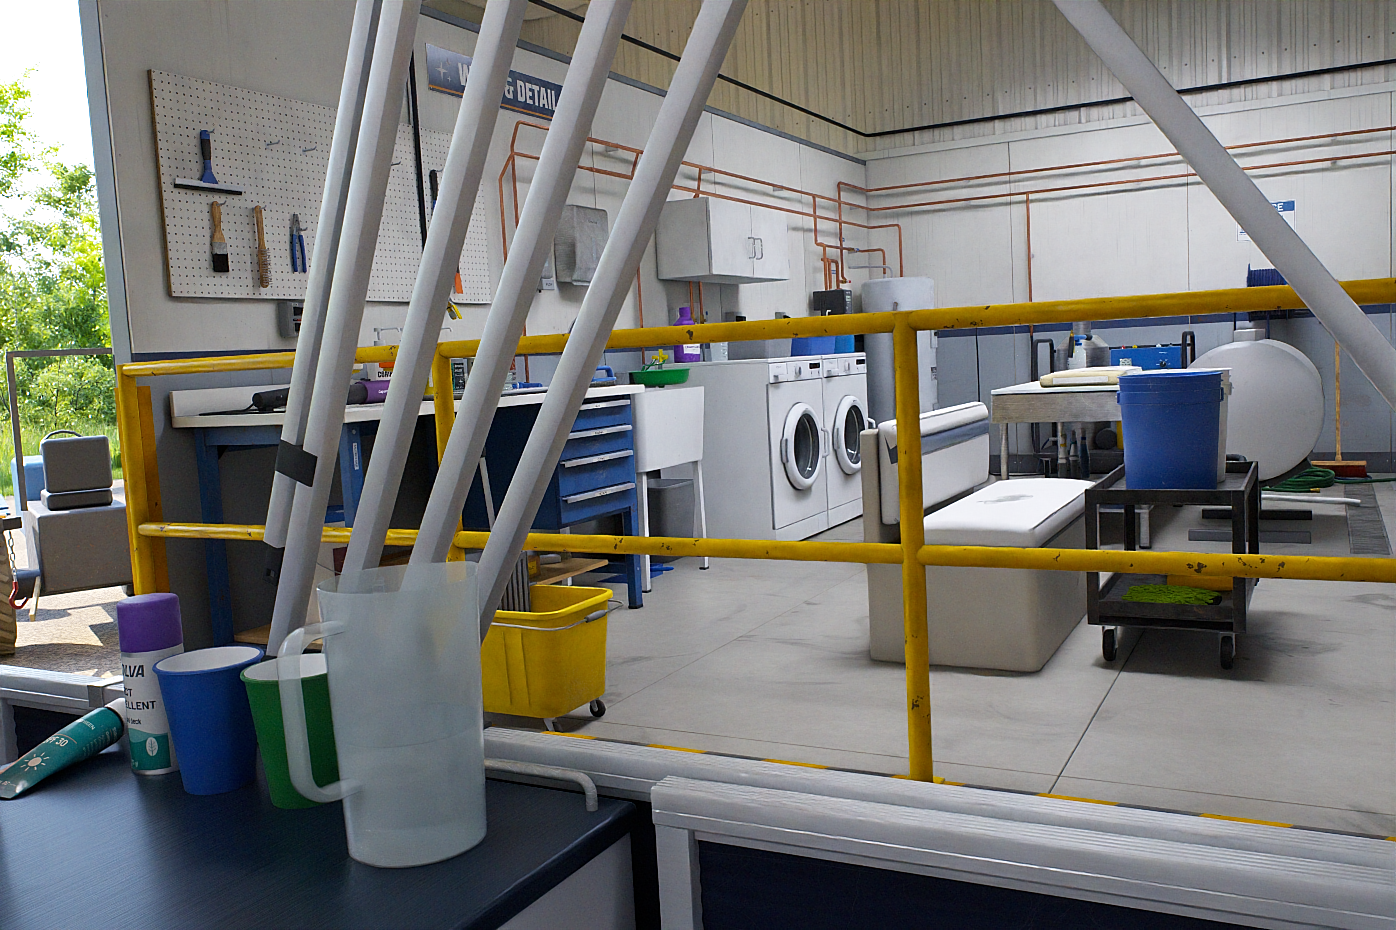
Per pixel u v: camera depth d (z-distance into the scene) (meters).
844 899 0.889
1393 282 1.914
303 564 1.184
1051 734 2.969
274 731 1.017
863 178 9.054
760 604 4.683
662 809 0.935
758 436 5.838
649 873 1.034
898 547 2.363
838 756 2.891
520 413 4.262
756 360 5.799
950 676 3.532
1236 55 7.831
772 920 0.920
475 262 4.874
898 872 0.866
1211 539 5.542
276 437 3.464
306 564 1.188
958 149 8.743
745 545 2.519
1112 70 0.779
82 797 1.089
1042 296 8.572
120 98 3.461
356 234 1.099
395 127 1.089
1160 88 0.766
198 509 3.695
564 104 0.978
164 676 1.062
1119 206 8.261
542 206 0.998
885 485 3.683
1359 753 2.726
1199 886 0.756
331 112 4.169
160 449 3.575
